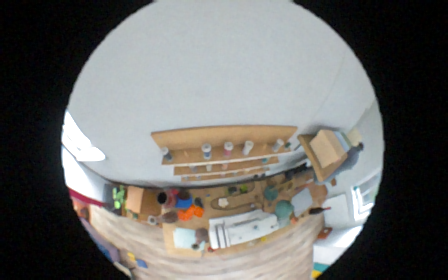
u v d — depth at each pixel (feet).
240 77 0.474
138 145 0.793
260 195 2.346
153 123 0.632
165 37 0.189
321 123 0.942
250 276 1.431
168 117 0.628
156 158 1.065
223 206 2.080
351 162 0.930
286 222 1.735
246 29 0.216
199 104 0.598
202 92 0.529
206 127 0.764
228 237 1.059
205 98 0.569
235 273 1.676
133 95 0.388
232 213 2.045
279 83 0.506
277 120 0.828
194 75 0.426
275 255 2.219
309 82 0.457
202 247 1.402
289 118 0.817
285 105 0.677
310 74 0.393
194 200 2.015
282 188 2.338
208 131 0.780
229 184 2.951
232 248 1.435
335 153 0.570
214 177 1.427
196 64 0.373
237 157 0.920
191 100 0.560
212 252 1.278
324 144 0.734
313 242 2.010
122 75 0.240
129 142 0.719
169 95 0.490
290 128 0.898
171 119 0.650
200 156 0.894
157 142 0.772
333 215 2.172
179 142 0.832
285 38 0.218
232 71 0.438
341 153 0.574
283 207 1.258
